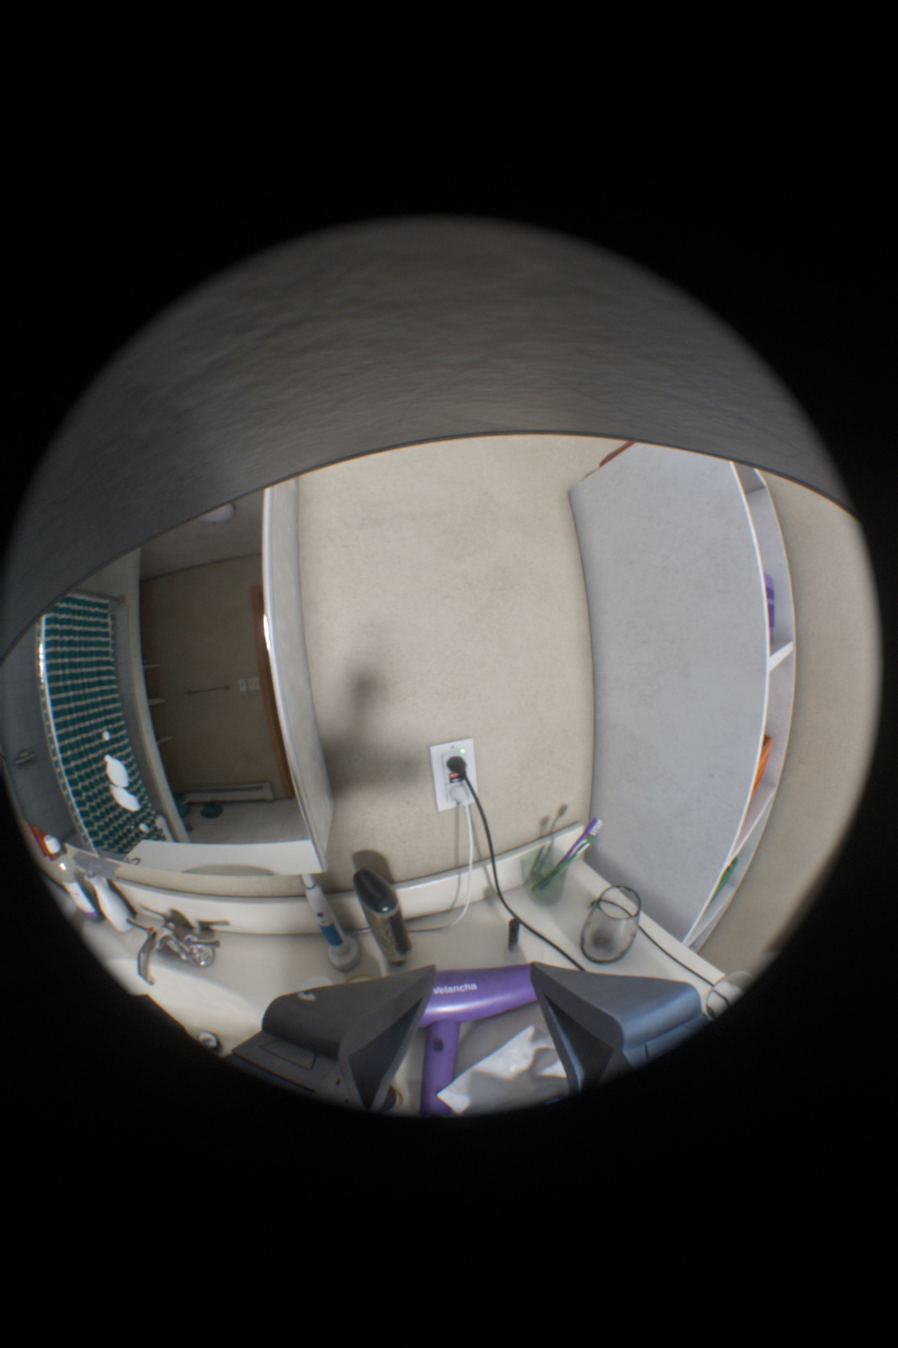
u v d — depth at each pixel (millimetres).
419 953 305
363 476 351
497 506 406
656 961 182
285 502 266
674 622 294
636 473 291
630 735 388
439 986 200
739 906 275
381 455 355
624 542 350
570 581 446
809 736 223
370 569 362
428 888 382
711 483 191
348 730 364
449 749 397
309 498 334
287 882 343
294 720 252
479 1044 139
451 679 398
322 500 339
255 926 306
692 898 224
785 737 271
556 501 435
